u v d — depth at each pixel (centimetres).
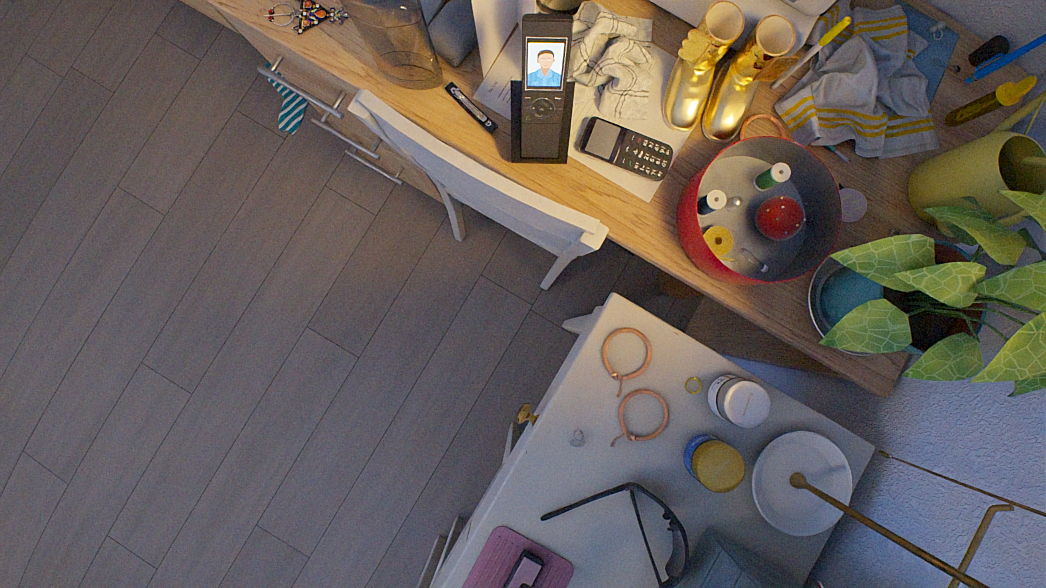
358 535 126.9
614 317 56.4
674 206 59.5
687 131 59.8
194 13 137.2
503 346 131.3
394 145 59.4
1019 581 35.1
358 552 126.6
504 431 129.6
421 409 129.7
